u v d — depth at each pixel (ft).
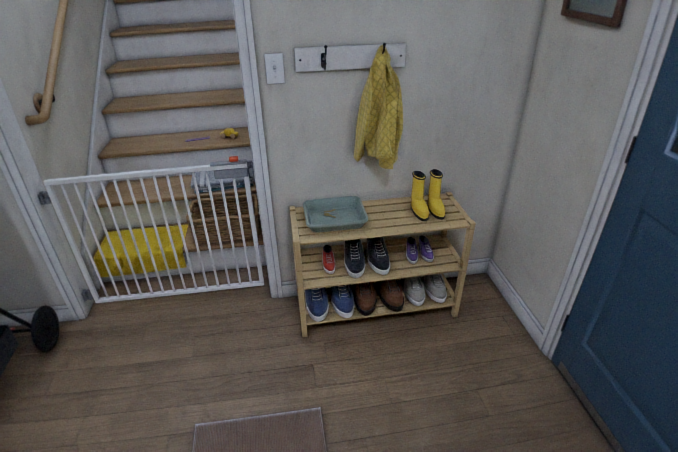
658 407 4.180
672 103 3.719
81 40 7.780
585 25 4.698
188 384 5.850
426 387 5.765
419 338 6.514
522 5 5.351
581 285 5.290
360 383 5.843
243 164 6.120
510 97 6.033
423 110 5.938
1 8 5.318
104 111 8.366
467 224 5.906
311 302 6.437
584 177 5.027
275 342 6.492
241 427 5.256
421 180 5.914
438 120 6.056
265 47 5.161
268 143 5.842
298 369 6.059
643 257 4.259
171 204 8.008
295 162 6.060
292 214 6.202
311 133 5.863
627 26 4.109
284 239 6.745
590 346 5.232
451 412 5.431
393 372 5.989
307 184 6.282
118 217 7.972
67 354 6.287
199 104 8.612
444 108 5.970
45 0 6.496
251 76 5.295
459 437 5.135
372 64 5.227
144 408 5.522
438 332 6.609
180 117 8.779
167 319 6.921
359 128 5.689
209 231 7.495
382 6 5.113
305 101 5.608
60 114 6.806
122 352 6.331
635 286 4.399
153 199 7.799
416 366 6.068
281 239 6.736
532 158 6.074
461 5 5.244
